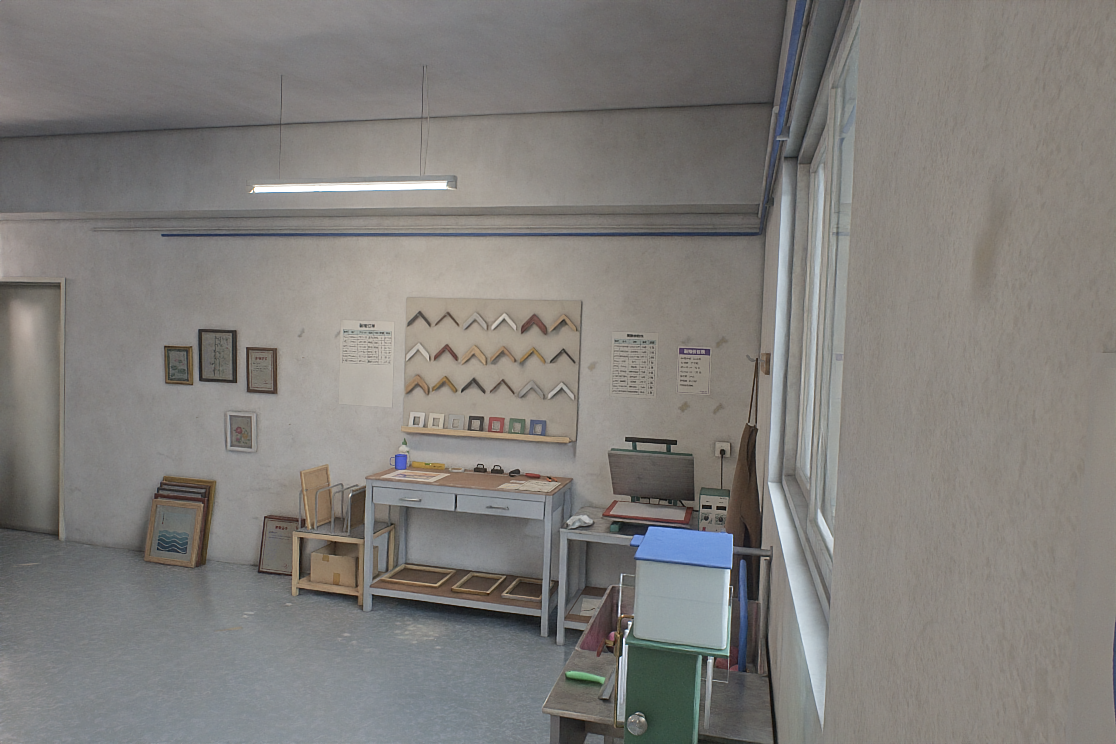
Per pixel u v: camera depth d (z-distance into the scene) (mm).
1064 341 283
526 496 4212
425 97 4158
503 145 4420
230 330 5238
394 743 3040
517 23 3147
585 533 4035
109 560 5284
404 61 3626
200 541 5233
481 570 4862
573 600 4416
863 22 842
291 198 4788
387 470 4698
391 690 3498
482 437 4831
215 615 4338
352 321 5038
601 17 3060
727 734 1619
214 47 3528
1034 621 298
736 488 3011
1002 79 366
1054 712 276
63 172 5241
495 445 4810
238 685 3487
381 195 4628
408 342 4927
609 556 4645
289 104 4369
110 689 3396
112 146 5128
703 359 4460
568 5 2962
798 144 2434
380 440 5015
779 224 2693
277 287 5176
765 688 1847
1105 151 257
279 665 3716
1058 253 292
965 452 399
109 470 5590
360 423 5049
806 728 1082
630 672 1183
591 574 4677
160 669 3618
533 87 3932
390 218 4945
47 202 5285
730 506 3028
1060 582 277
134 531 5550
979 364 382
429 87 3990
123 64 3794
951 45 464
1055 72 302
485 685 3586
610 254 4582
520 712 3336
